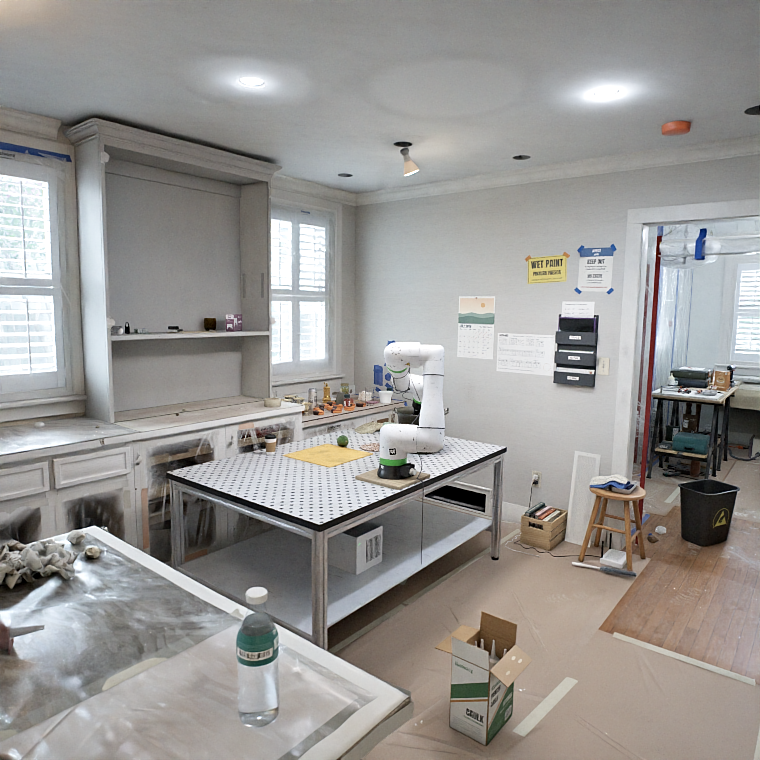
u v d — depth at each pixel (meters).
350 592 2.613
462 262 4.242
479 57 2.134
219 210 3.792
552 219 3.784
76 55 2.145
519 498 4.110
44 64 2.225
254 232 3.843
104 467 2.696
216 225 3.784
